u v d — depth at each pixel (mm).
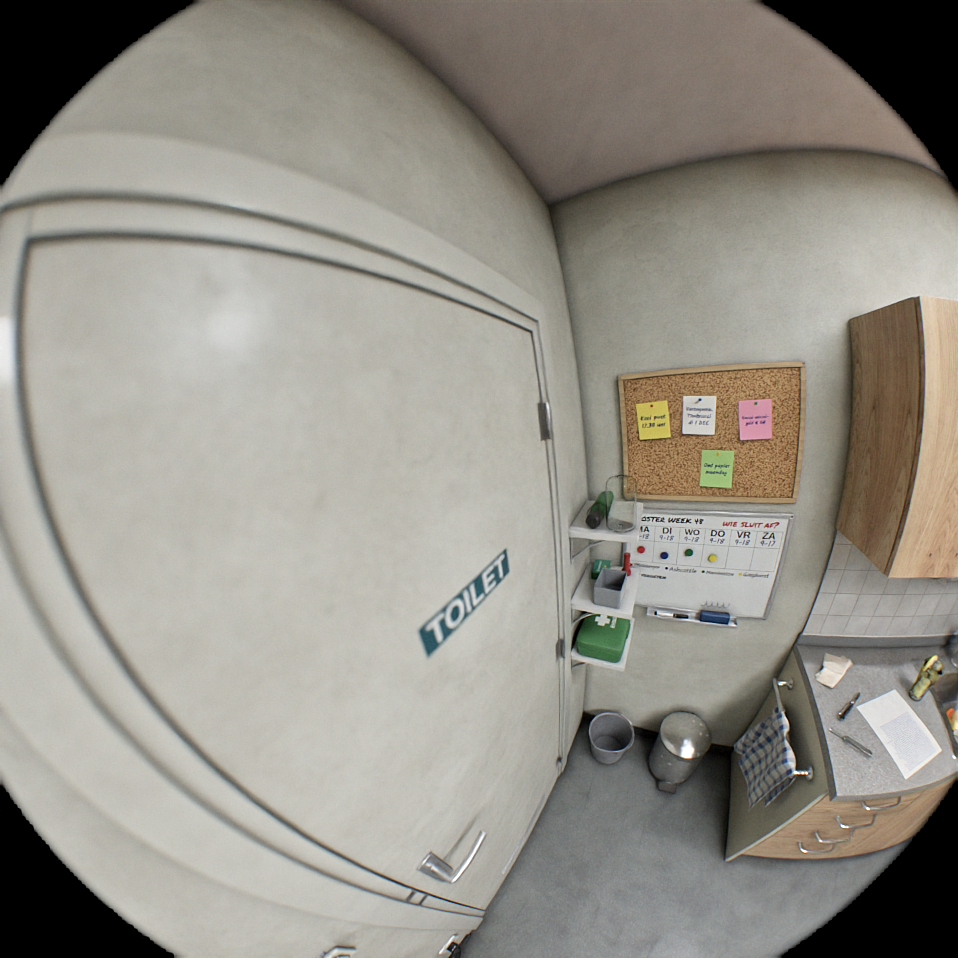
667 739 923
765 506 714
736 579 811
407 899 256
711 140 391
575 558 943
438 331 358
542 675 738
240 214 143
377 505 289
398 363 305
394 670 302
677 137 416
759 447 681
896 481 325
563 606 829
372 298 268
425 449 347
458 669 406
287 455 210
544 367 654
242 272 161
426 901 293
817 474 593
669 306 720
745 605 806
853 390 464
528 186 643
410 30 178
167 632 129
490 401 470
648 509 944
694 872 487
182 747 114
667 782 910
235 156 117
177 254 118
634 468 935
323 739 217
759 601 772
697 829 659
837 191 285
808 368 539
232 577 172
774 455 659
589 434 1002
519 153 540
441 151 329
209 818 104
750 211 474
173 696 123
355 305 252
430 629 354
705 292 645
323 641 232
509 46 227
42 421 69
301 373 215
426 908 280
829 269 405
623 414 900
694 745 845
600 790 996
